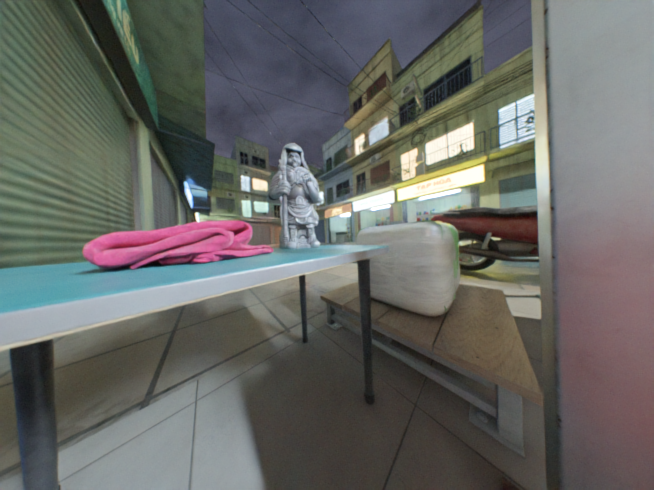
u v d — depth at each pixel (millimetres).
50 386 219
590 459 131
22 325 59
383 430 290
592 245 126
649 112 108
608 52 118
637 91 110
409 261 447
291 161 398
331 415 319
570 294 134
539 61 152
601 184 122
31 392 206
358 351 495
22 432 202
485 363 284
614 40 116
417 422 300
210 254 167
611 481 124
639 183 111
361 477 235
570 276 134
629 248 115
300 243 402
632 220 114
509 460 245
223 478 240
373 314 483
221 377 423
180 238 156
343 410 327
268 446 275
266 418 319
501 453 253
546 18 138
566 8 130
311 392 369
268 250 268
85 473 253
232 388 389
